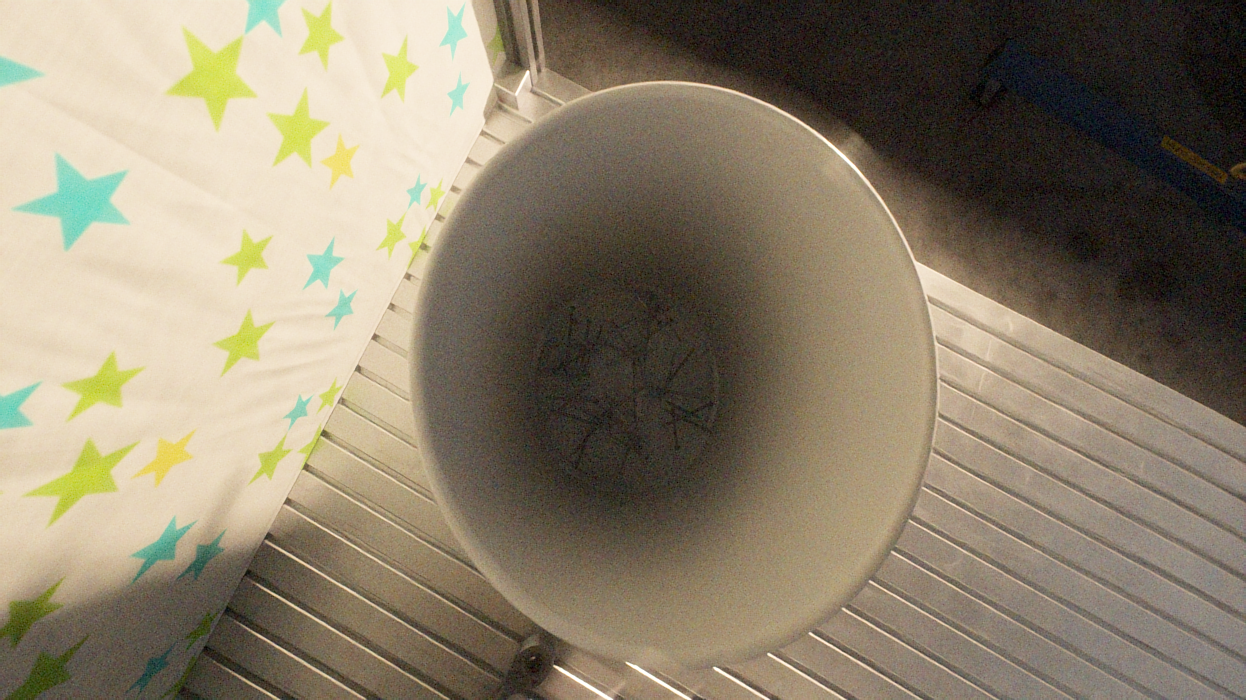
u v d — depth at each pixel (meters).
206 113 0.305
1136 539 0.608
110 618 0.417
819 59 1.628
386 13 0.410
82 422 0.318
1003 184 1.574
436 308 0.276
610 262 0.563
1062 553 0.604
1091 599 0.597
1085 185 1.577
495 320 0.407
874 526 0.259
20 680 0.362
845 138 1.588
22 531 0.314
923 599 0.593
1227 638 0.593
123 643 0.445
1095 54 1.644
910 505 0.251
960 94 1.617
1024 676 0.583
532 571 0.272
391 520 0.601
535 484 0.431
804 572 0.275
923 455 0.255
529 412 0.593
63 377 0.295
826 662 0.581
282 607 0.580
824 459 0.338
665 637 0.254
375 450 0.607
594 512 0.480
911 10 1.659
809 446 0.365
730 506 0.420
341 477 0.602
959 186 1.570
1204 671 0.587
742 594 0.287
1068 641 0.589
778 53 1.628
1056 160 1.588
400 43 0.442
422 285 0.263
